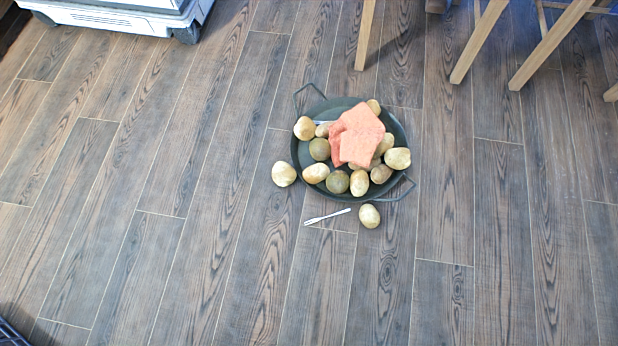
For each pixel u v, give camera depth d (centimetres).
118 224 96.7
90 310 87.5
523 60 117.7
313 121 108.0
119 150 106.2
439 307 86.6
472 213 96.2
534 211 96.1
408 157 94.8
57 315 87.0
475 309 86.2
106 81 117.1
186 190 100.5
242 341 84.3
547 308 85.8
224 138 107.1
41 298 88.8
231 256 92.7
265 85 114.8
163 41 123.8
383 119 108.3
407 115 109.3
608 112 108.8
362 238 94.0
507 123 107.6
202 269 91.4
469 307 86.4
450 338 83.6
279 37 123.3
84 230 96.1
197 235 95.1
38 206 99.2
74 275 91.1
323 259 92.0
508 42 121.0
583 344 82.2
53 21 124.4
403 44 121.1
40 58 122.2
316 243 93.7
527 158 102.7
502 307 86.2
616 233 93.0
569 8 84.0
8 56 123.1
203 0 115.4
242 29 125.2
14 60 122.2
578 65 116.6
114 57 121.4
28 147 107.3
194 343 84.2
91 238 95.1
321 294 88.5
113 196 100.1
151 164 104.0
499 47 120.1
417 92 112.7
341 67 117.3
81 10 112.5
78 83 117.1
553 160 102.3
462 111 109.6
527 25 124.3
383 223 95.6
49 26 128.7
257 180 101.3
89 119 111.0
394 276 89.9
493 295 87.4
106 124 110.1
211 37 124.0
